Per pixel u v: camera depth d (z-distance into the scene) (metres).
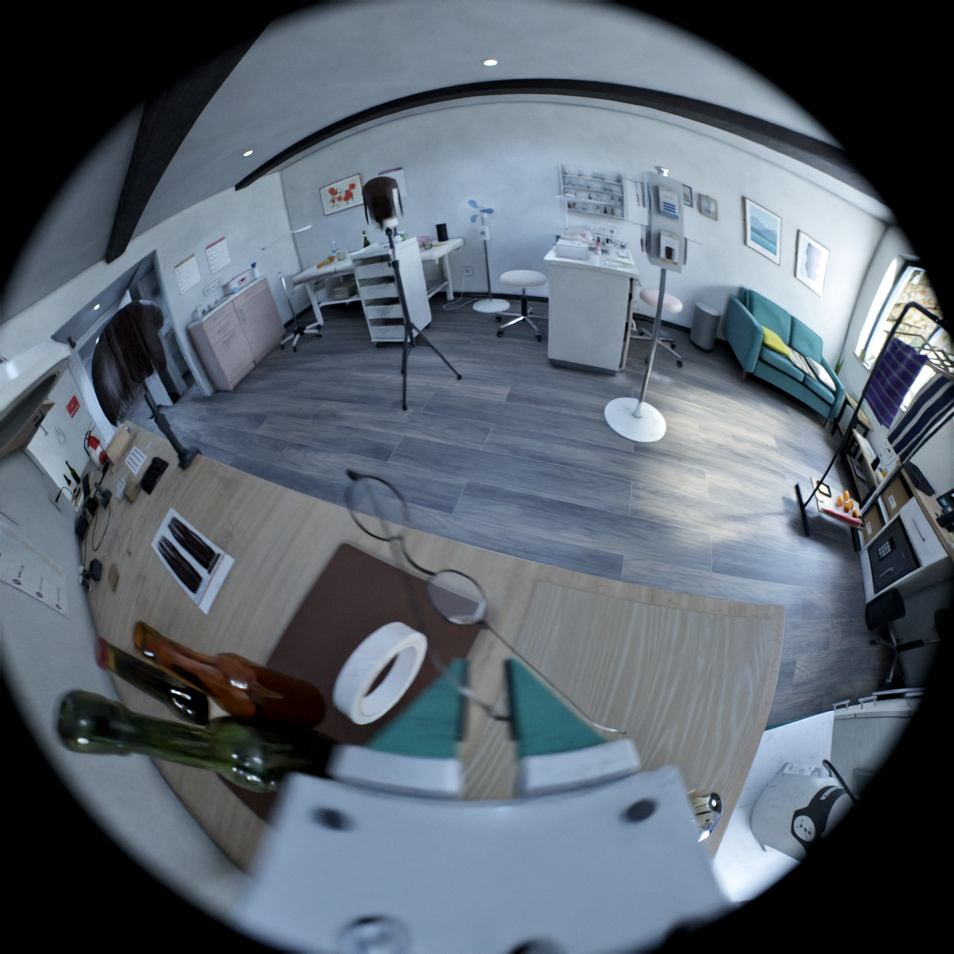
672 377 1.993
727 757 0.147
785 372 1.550
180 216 1.109
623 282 1.487
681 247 0.862
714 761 0.153
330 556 0.381
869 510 0.727
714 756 0.159
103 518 0.506
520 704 0.074
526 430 1.773
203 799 0.118
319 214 2.567
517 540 1.380
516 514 1.459
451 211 2.358
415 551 0.380
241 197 1.724
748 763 0.121
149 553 0.409
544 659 0.288
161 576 0.376
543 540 1.366
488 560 0.364
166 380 2.906
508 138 1.506
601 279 1.533
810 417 1.645
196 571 0.378
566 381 2.019
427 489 1.597
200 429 2.322
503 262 2.677
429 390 2.091
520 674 0.088
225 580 0.371
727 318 2.013
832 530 0.997
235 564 0.387
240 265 2.377
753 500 1.307
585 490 1.495
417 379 2.189
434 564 0.367
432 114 1.322
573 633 0.300
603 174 1.554
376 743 0.058
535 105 1.036
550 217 2.142
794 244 0.824
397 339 2.446
